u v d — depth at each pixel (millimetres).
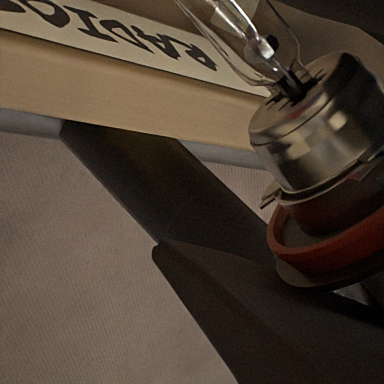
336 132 95
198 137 205
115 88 176
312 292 99
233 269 101
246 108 211
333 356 80
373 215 92
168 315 694
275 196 106
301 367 76
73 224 542
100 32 189
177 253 102
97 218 554
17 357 594
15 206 497
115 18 208
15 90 160
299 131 95
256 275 102
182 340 737
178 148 269
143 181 261
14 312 560
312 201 98
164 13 239
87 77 169
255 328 84
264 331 83
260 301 90
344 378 75
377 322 99
